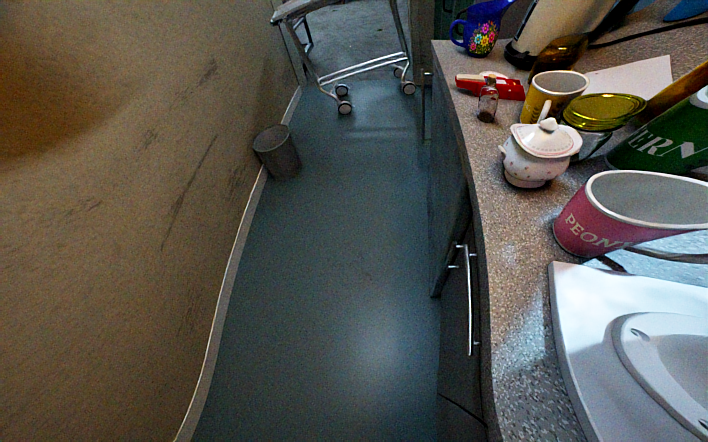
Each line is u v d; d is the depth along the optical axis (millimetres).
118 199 715
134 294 760
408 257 1306
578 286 266
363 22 3417
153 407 824
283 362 1111
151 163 838
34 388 604
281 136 1689
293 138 1972
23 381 591
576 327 244
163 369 852
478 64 612
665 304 249
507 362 252
